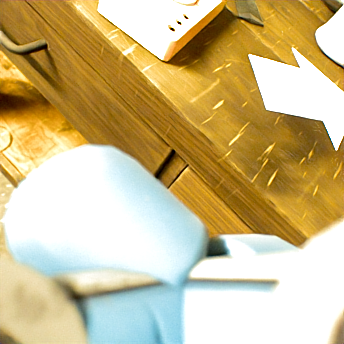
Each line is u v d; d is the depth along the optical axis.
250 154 0.222
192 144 0.227
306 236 0.206
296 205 0.215
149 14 0.219
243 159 0.217
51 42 0.343
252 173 0.213
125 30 0.229
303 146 0.252
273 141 0.240
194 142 0.225
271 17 0.348
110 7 0.221
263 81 0.274
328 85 0.318
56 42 0.337
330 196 0.234
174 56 0.243
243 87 0.259
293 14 0.377
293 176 0.229
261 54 0.298
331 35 0.342
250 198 0.220
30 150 0.854
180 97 0.222
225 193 0.234
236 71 0.267
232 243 0.053
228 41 0.286
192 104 0.224
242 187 0.219
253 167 0.217
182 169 0.334
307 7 0.406
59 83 0.382
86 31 0.234
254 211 0.224
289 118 0.263
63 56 0.343
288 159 0.236
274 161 0.229
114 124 0.353
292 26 0.359
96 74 0.322
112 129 0.362
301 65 0.317
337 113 0.297
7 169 0.822
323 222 0.217
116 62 0.231
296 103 0.277
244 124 0.236
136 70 0.222
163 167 0.370
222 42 0.281
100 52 0.237
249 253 0.051
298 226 0.207
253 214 0.227
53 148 0.884
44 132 0.897
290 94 0.281
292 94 0.282
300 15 0.384
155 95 0.224
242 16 0.315
